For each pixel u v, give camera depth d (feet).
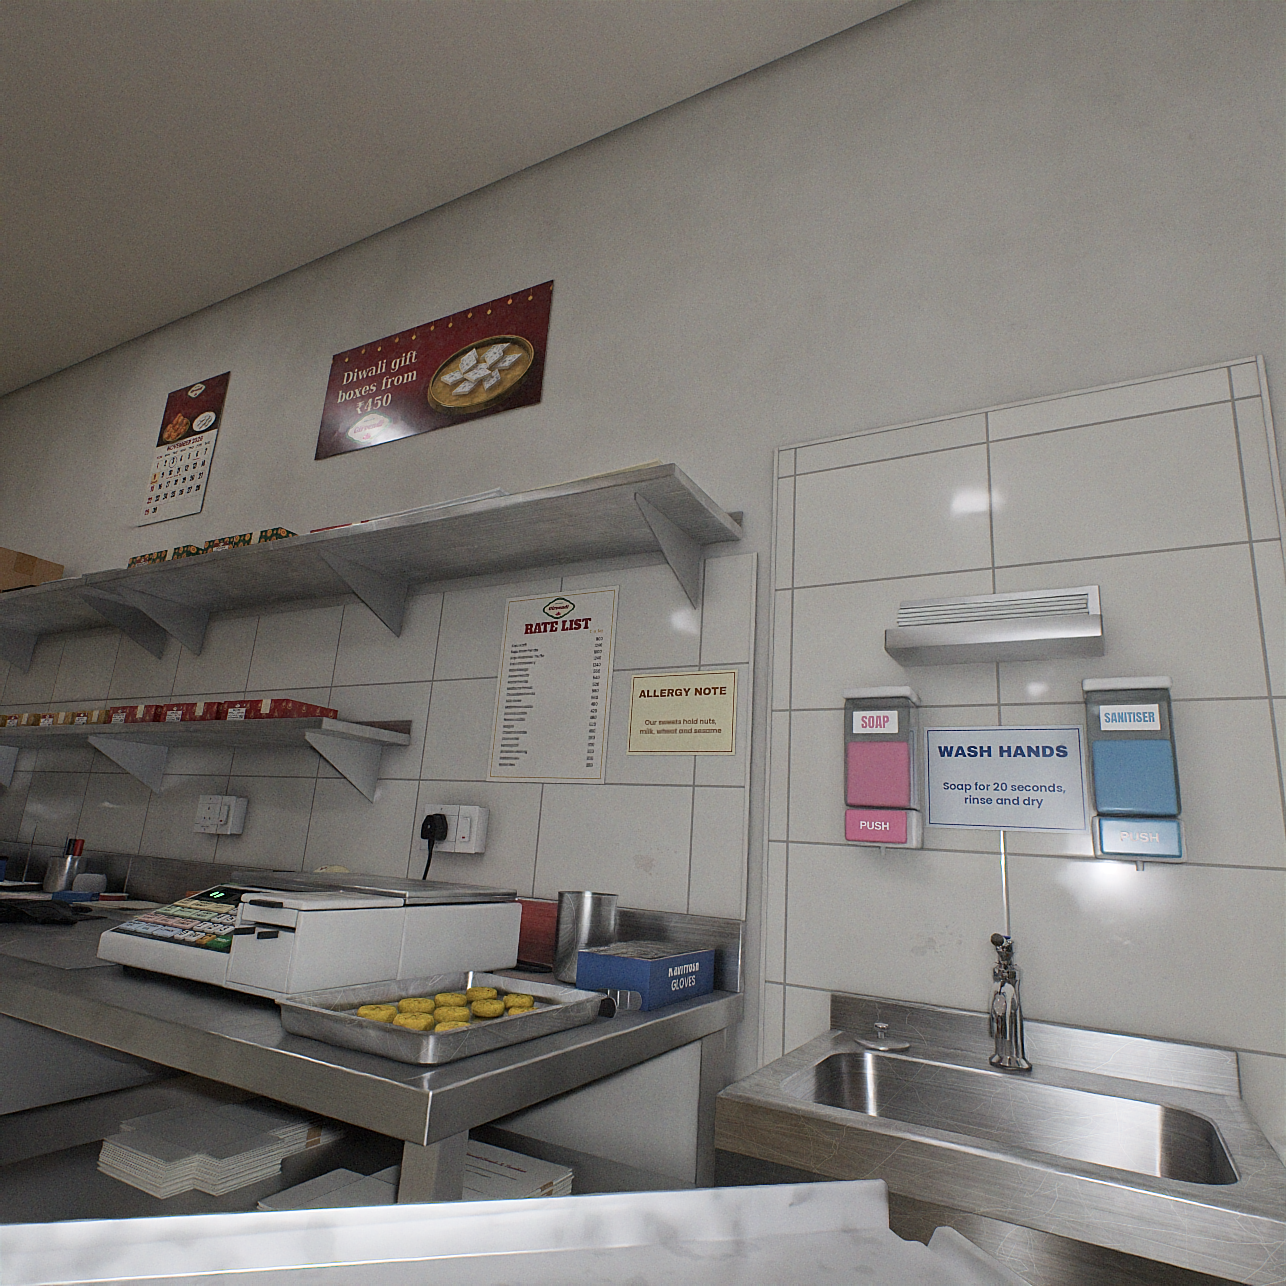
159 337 8.526
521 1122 4.299
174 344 8.326
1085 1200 2.035
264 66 5.548
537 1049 2.567
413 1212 1.081
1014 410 3.932
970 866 3.538
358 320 6.835
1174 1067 2.999
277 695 6.118
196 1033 2.550
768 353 4.733
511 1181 3.376
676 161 5.478
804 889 3.860
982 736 3.638
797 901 3.863
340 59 5.461
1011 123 4.335
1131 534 3.549
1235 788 3.152
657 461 3.979
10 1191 3.228
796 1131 2.399
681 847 4.220
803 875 3.879
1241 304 3.577
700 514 4.202
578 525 4.453
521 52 5.330
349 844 5.378
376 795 5.368
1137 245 3.857
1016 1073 3.039
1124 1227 1.986
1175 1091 2.929
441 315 6.307
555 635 4.959
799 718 4.080
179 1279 0.989
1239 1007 2.988
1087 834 3.354
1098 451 3.699
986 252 4.224
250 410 7.313
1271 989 2.957
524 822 4.739
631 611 4.736
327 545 5.028
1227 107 3.811
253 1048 2.415
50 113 6.034
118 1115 5.860
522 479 5.451
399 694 5.493
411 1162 2.141
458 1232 1.090
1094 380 3.802
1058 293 3.986
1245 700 3.205
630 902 4.284
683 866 4.188
